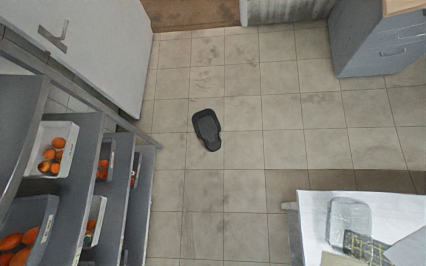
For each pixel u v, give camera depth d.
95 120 1.237
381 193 0.944
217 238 1.801
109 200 1.468
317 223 0.939
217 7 2.468
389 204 0.931
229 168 1.947
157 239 1.856
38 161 1.201
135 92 2.110
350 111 1.958
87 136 1.215
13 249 1.088
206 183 1.935
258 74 2.172
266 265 1.706
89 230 1.393
